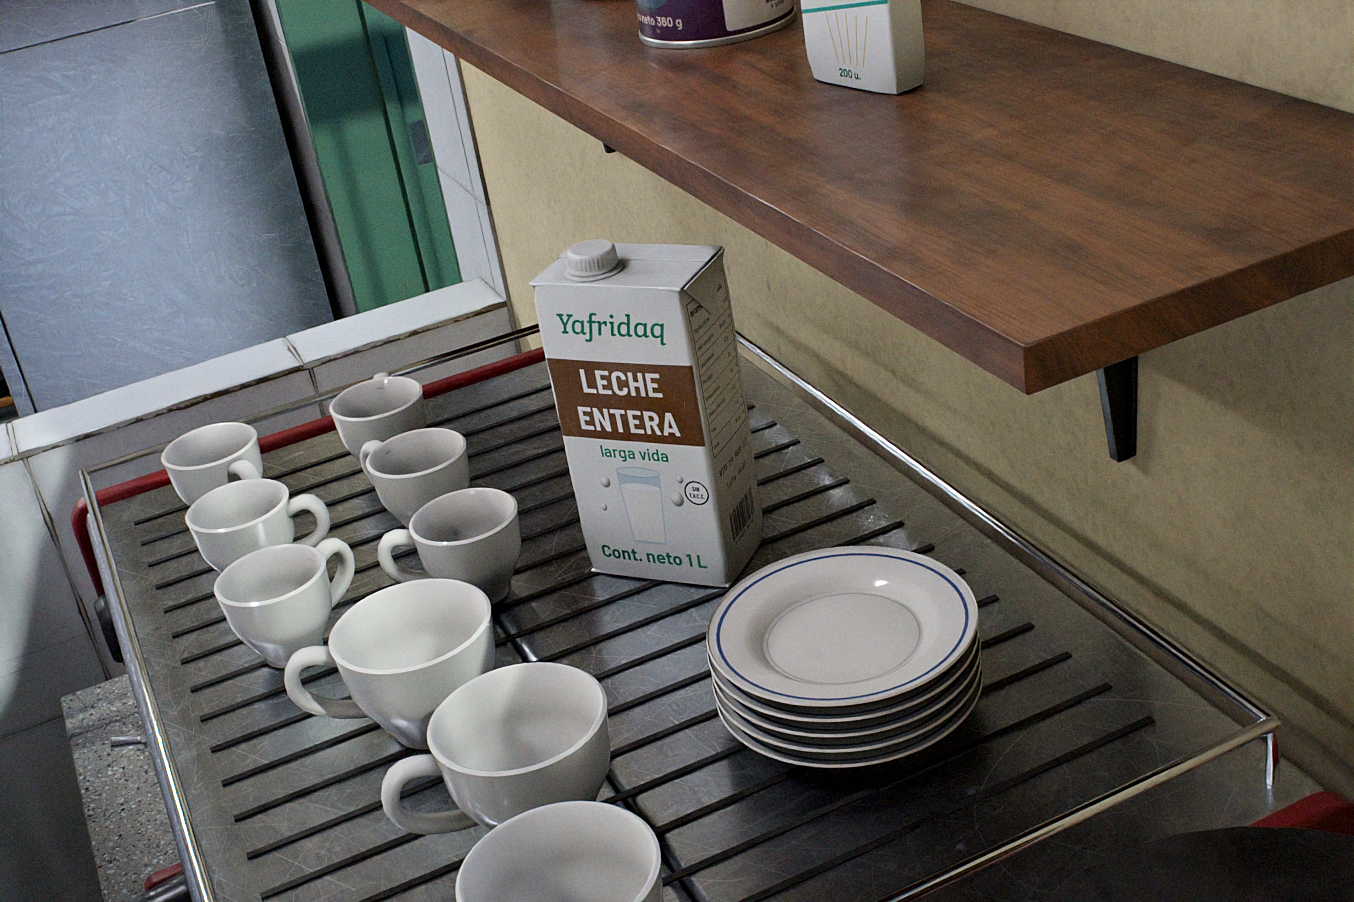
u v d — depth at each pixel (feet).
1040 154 2.188
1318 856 1.887
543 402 3.855
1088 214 1.982
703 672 2.826
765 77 2.693
